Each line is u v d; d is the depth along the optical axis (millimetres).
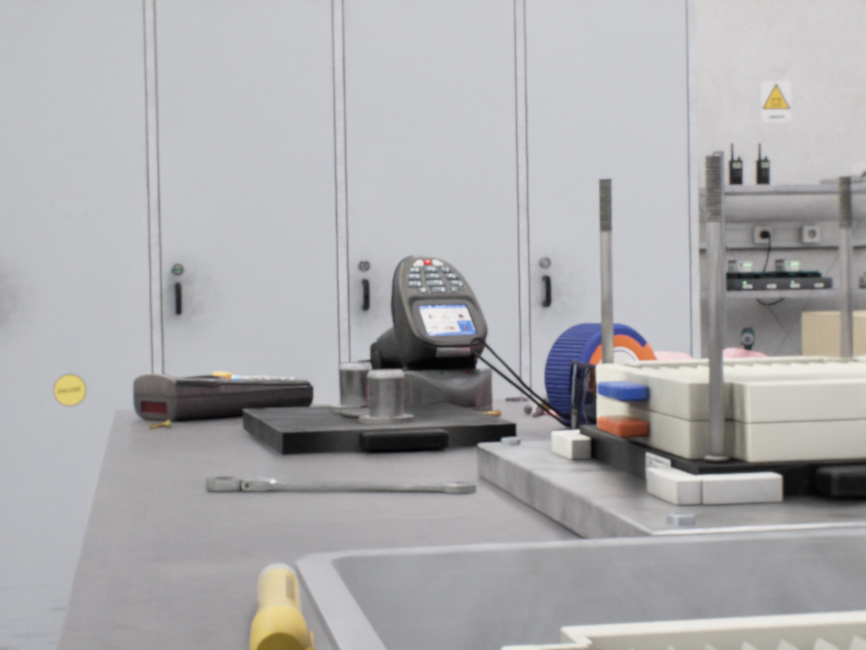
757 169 7459
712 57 7754
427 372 1524
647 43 3900
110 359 3732
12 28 3683
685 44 3914
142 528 879
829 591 556
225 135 3758
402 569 536
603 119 3889
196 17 3742
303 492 1012
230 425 1473
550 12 3864
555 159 3874
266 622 547
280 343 3789
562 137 3875
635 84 3898
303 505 956
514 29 3854
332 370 3808
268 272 3781
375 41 3804
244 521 898
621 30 3890
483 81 3844
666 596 548
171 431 1427
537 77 3863
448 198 3838
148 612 659
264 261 3779
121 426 1483
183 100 3743
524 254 3869
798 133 7826
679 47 3912
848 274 1013
